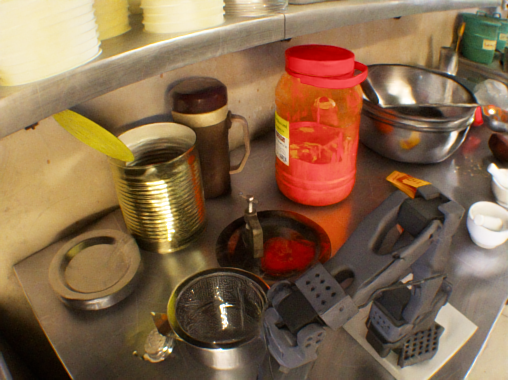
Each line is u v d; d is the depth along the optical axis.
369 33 1.213
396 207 0.333
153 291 0.596
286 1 0.414
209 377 0.468
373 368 0.463
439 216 0.312
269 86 0.975
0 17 0.222
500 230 0.630
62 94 0.266
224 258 0.637
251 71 0.910
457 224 0.319
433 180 0.820
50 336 0.511
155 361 0.472
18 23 0.225
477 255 0.616
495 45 1.898
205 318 0.550
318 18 0.439
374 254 0.315
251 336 0.445
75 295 0.542
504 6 2.642
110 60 0.284
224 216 0.749
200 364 0.485
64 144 0.647
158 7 0.325
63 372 0.828
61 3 0.235
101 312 0.557
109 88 0.294
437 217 0.311
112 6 0.339
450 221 0.310
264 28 0.386
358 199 0.775
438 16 1.605
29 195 0.628
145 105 0.743
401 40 1.400
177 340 0.518
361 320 0.513
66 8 0.242
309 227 0.693
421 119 0.749
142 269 0.606
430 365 0.436
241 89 0.911
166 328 0.481
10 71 0.248
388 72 1.014
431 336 0.457
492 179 0.736
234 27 0.358
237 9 0.385
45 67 0.249
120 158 0.562
